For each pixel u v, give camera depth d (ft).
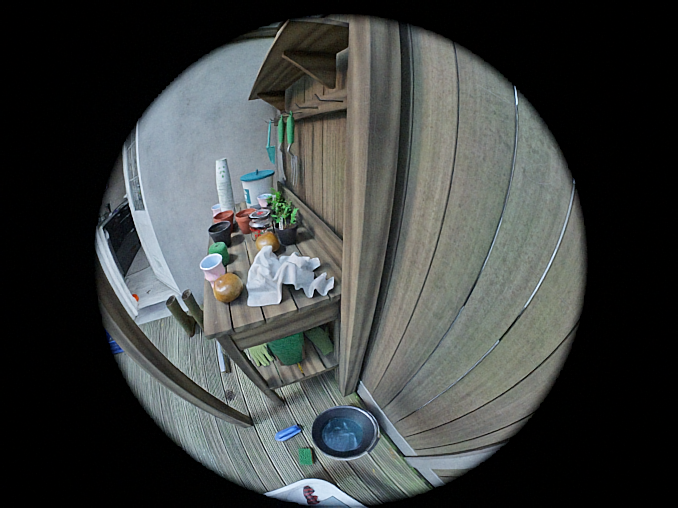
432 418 1.422
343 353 2.301
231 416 1.951
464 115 0.641
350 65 0.746
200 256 4.146
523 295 0.641
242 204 3.778
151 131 1.895
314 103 1.603
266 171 3.460
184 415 2.163
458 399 1.099
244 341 1.735
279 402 2.883
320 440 2.250
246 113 2.977
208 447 1.761
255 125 3.243
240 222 2.593
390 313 1.793
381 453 2.200
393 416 2.254
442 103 0.716
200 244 4.007
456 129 0.735
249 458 1.875
